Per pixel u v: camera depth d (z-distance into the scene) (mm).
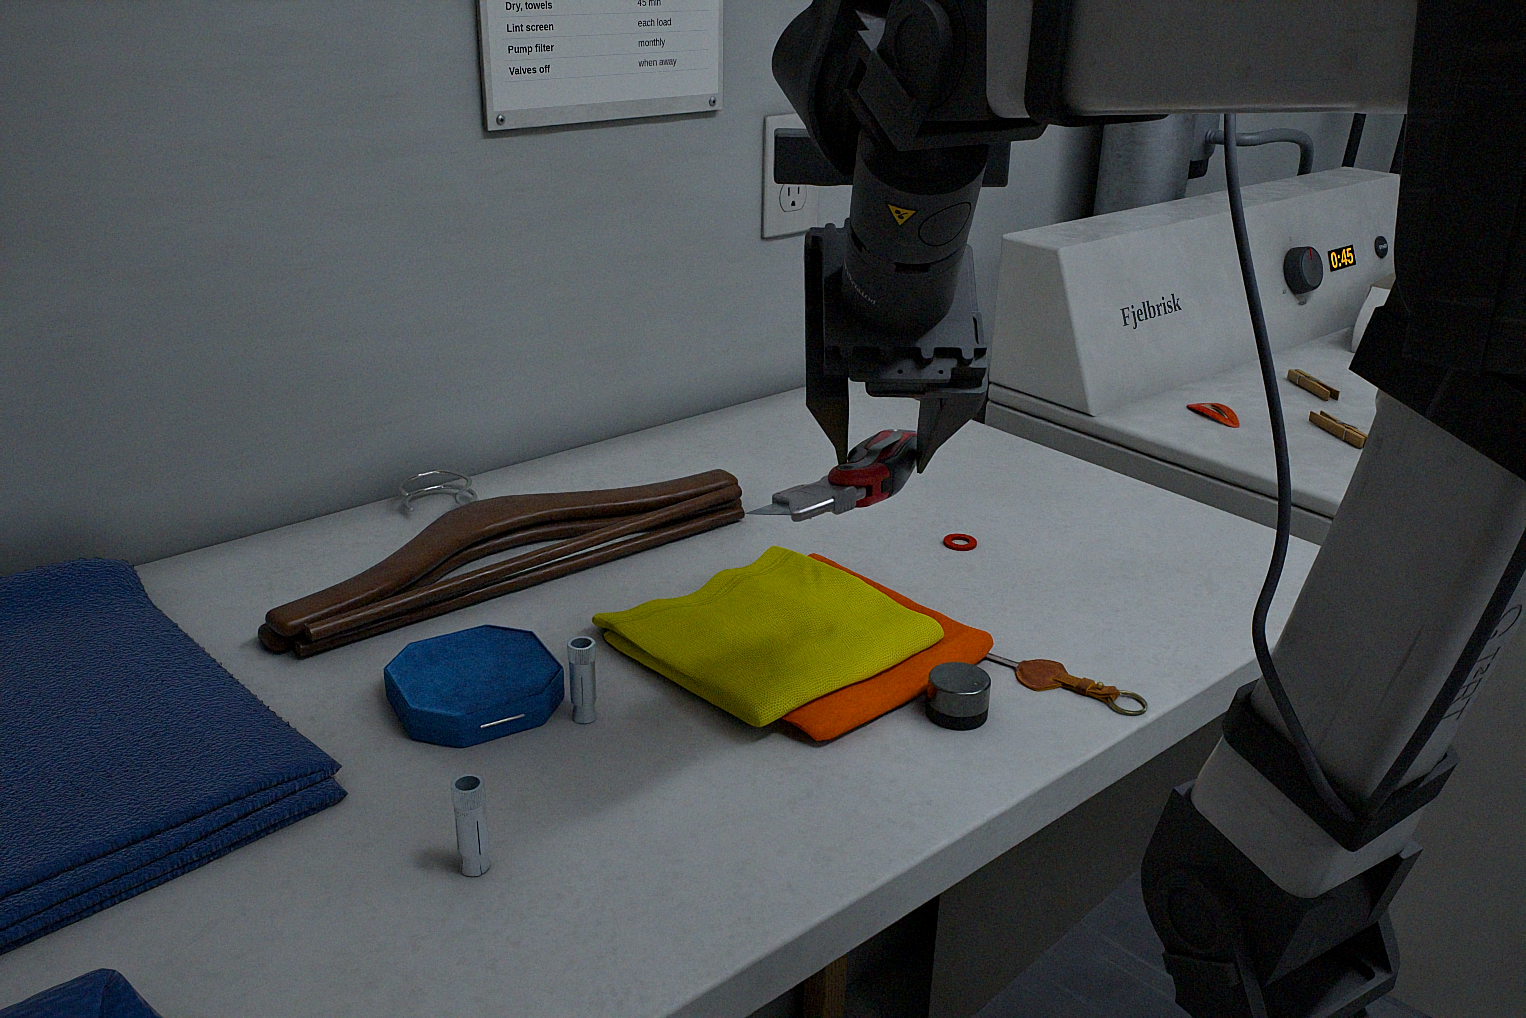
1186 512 1092
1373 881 481
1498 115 322
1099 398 1249
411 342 1060
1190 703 835
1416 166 344
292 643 857
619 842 689
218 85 901
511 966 606
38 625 844
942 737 783
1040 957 618
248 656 853
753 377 1323
